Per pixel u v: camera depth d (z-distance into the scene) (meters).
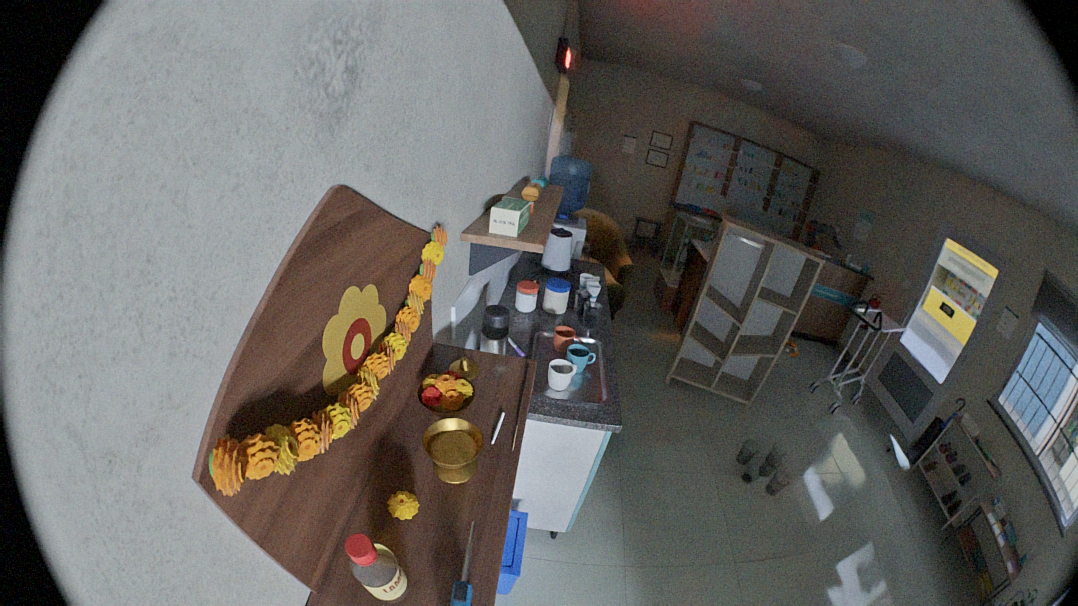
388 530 0.383
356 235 0.339
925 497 1.681
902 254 2.675
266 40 0.125
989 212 1.355
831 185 3.977
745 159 4.462
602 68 3.969
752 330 2.440
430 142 0.490
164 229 0.107
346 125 0.273
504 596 1.175
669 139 4.452
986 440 1.295
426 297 0.518
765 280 2.240
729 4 1.325
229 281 0.179
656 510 1.657
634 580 1.311
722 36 1.899
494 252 0.895
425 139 0.469
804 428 2.353
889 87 1.270
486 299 1.208
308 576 0.264
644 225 5.194
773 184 4.462
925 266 2.318
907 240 2.584
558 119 3.129
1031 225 0.831
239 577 0.163
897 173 2.628
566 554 1.394
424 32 0.337
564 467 1.132
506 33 0.669
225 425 0.174
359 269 0.362
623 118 4.351
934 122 1.228
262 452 0.182
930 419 2.057
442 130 0.521
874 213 3.121
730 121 4.198
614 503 1.670
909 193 2.478
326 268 0.296
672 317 3.552
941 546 1.225
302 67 0.177
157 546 0.084
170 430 0.123
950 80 0.655
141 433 0.095
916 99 1.144
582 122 4.421
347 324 0.355
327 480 0.329
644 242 4.952
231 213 0.165
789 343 3.499
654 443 2.068
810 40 1.321
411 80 0.362
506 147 1.049
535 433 1.045
